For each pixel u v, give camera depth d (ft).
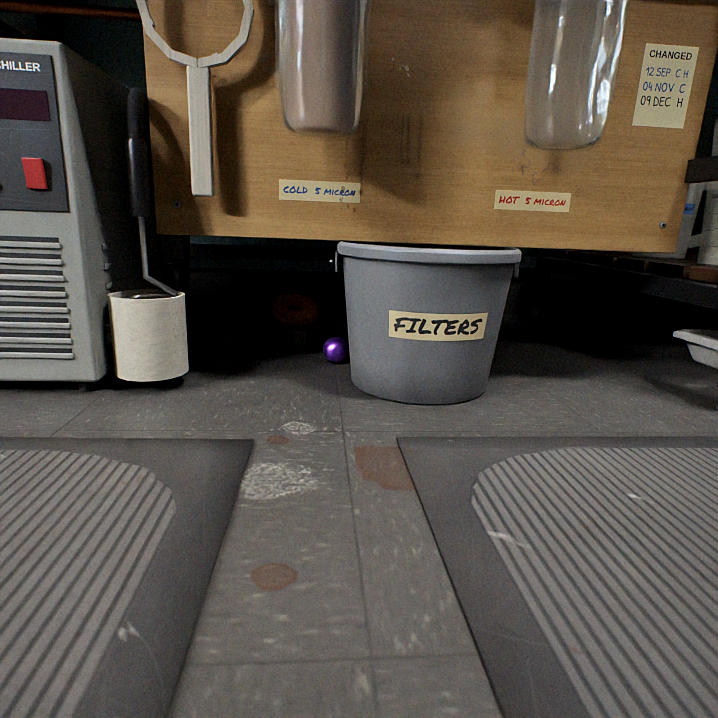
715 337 3.114
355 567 1.138
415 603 1.038
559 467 1.626
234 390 2.249
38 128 1.813
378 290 2.048
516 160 2.286
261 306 4.218
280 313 3.492
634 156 2.323
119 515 1.274
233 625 0.963
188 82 2.013
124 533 1.204
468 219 2.340
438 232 2.345
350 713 0.801
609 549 1.220
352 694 0.833
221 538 1.201
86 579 1.050
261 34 2.069
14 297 1.971
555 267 3.803
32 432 1.749
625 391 2.460
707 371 2.879
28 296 1.967
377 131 2.205
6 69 1.756
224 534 1.235
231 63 2.088
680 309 4.530
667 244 2.450
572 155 2.300
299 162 2.214
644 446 1.812
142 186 2.020
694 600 1.062
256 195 2.236
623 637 0.958
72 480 1.429
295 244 4.116
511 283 4.338
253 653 0.903
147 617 0.958
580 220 2.384
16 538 1.170
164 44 1.972
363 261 2.062
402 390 2.147
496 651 0.914
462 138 2.241
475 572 1.120
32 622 0.936
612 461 1.684
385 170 2.252
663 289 2.620
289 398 2.178
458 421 2.001
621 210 2.386
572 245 2.413
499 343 3.352
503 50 2.158
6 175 1.846
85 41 3.613
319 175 2.235
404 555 1.185
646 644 0.944
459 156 2.261
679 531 1.305
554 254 4.066
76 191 1.890
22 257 1.931
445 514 1.338
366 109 2.177
